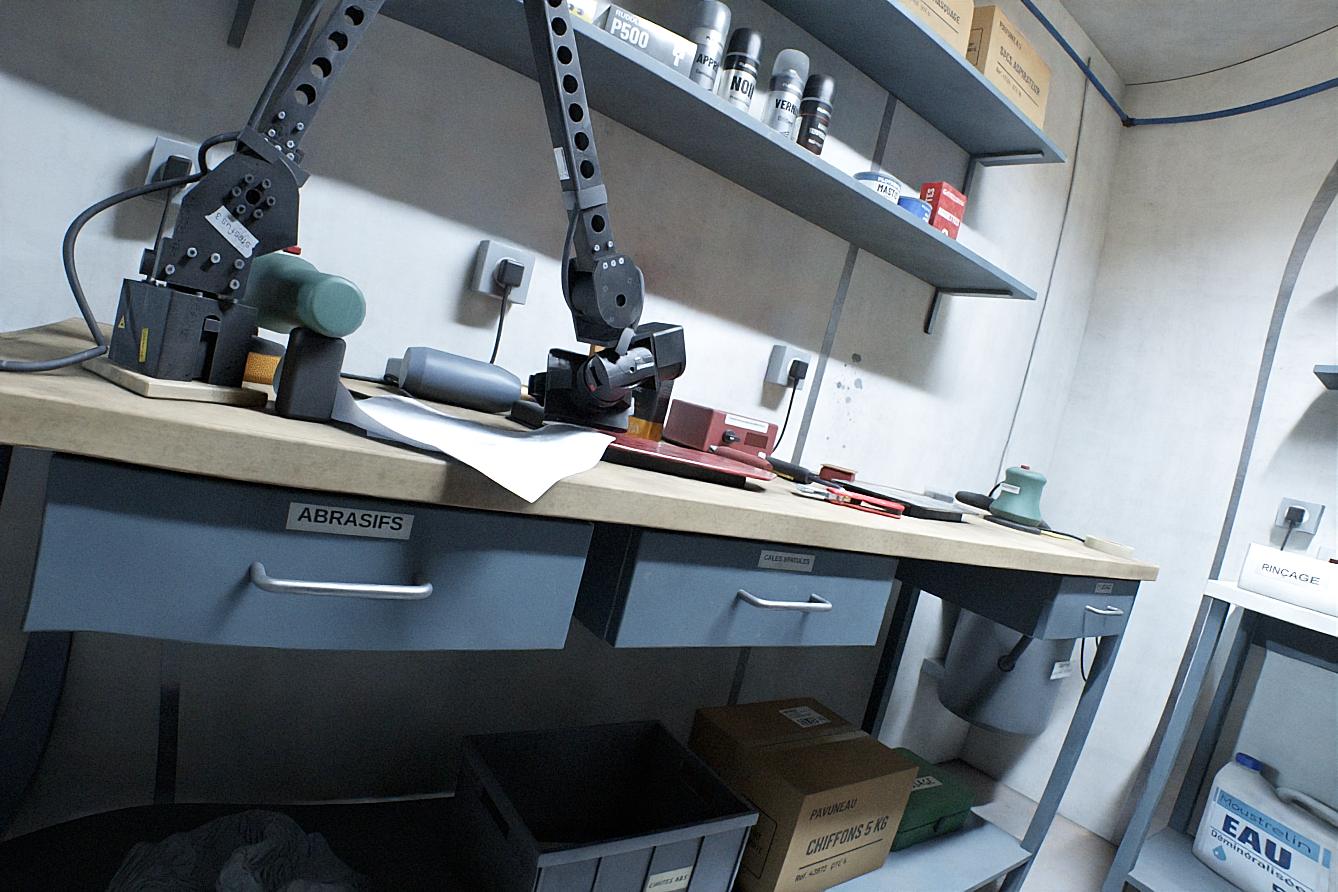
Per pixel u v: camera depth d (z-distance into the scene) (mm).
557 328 1289
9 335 577
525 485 574
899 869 1428
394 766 1282
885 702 2012
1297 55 1959
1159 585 2057
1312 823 1566
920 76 1516
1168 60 2093
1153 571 1498
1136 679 2058
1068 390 2395
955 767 2407
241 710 1106
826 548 868
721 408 1547
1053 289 2215
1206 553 1950
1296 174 1888
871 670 2065
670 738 1327
